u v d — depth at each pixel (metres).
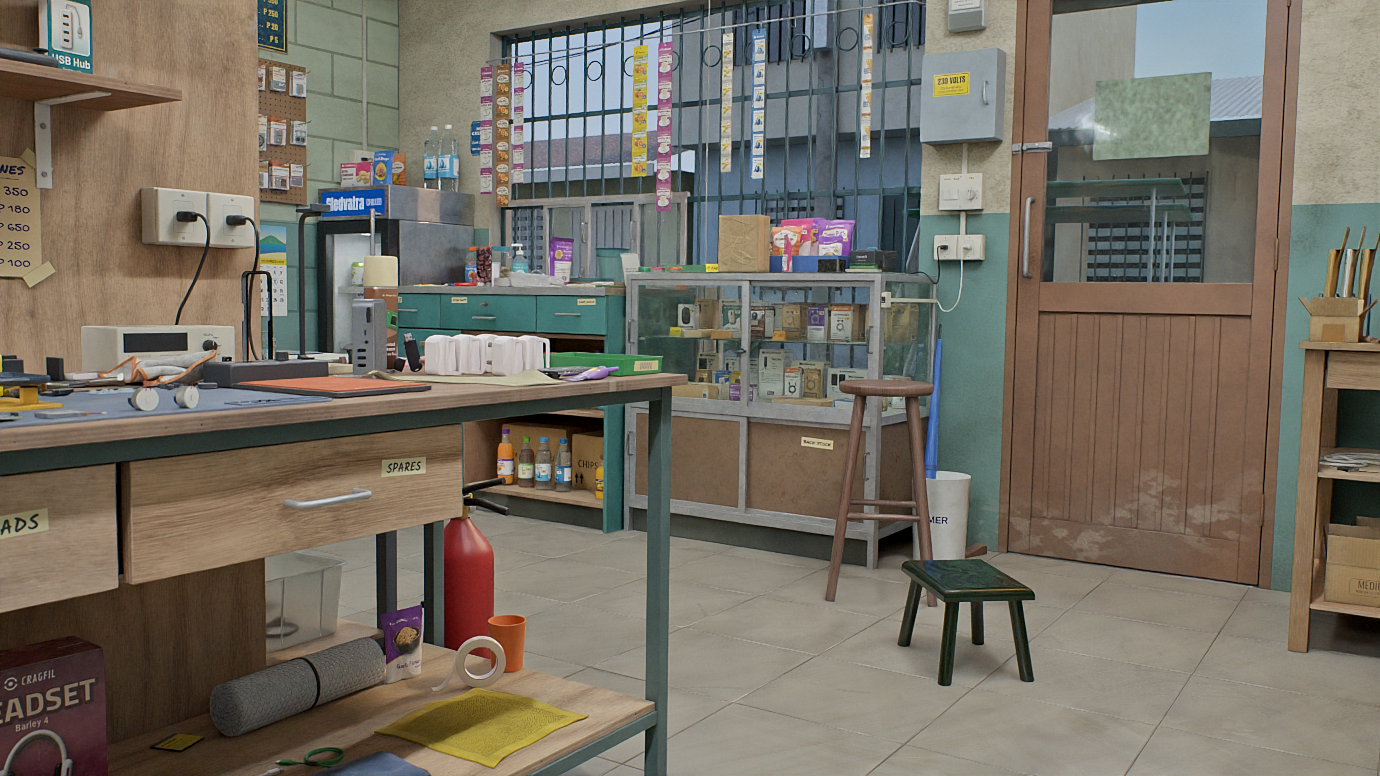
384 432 1.432
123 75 1.730
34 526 1.072
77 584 1.111
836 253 3.925
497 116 5.067
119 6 1.718
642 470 4.199
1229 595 3.429
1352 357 2.765
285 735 1.798
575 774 2.070
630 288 4.174
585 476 4.507
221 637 1.928
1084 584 3.541
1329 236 3.360
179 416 1.172
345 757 1.717
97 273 1.713
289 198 5.003
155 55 1.771
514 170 5.029
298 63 5.026
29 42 1.611
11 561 1.057
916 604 2.847
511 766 1.695
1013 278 3.896
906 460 3.903
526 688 2.035
